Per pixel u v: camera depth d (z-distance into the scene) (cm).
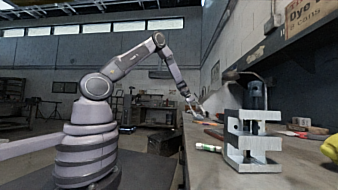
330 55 45.9
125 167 43.6
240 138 15.3
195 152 21.0
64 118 463.3
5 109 255.3
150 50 45.5
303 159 20.3
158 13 437.7
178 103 400.6
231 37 148.6
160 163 47.8
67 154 25.9
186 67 406.1
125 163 46.4
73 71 474.0
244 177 14.2
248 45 108.5
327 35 41.2
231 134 16.9
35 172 38.1
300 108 56.6
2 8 333.0
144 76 426.7
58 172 26.0
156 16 438.0
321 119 47.9
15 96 508.4
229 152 17.6
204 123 51.6
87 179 26.7
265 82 75.1
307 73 54.1
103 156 29.5
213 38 240.6
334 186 13.3
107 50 458.1
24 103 274.4
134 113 349.9
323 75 47.9
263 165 15.3
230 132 17.1
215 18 231.5
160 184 35.3
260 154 18.0
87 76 29.8
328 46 46.7
